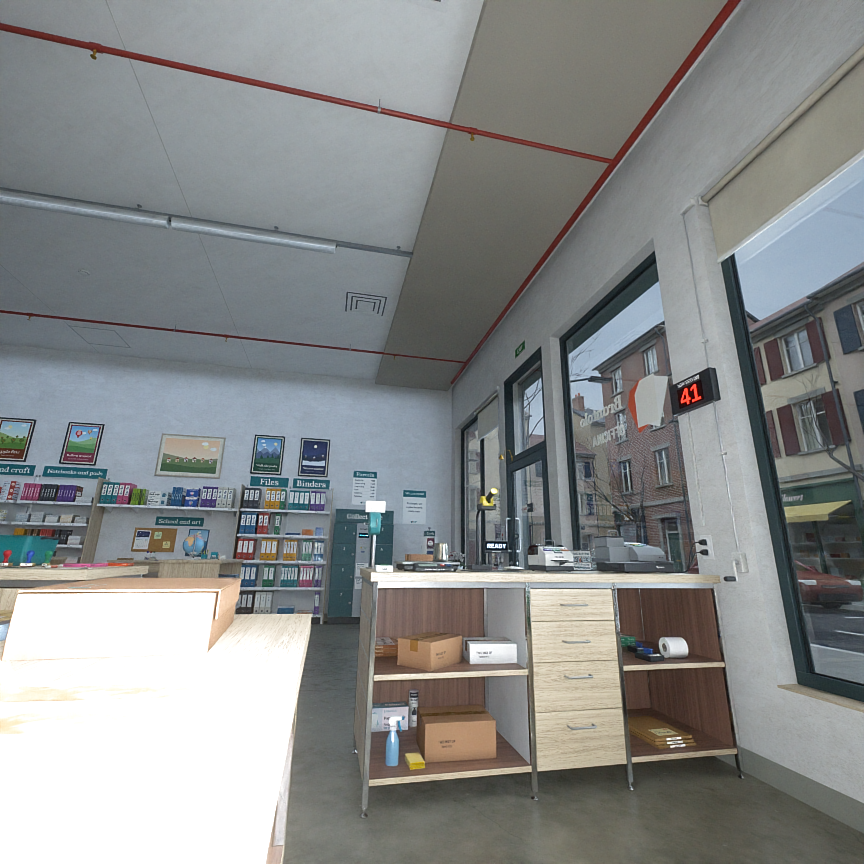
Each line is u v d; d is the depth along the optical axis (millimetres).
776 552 2361
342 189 4135
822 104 2262
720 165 2780
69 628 556
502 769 2017
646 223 3434
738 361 2679
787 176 2416
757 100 2556
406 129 3543
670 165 3222
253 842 253
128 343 7273
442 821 1841
